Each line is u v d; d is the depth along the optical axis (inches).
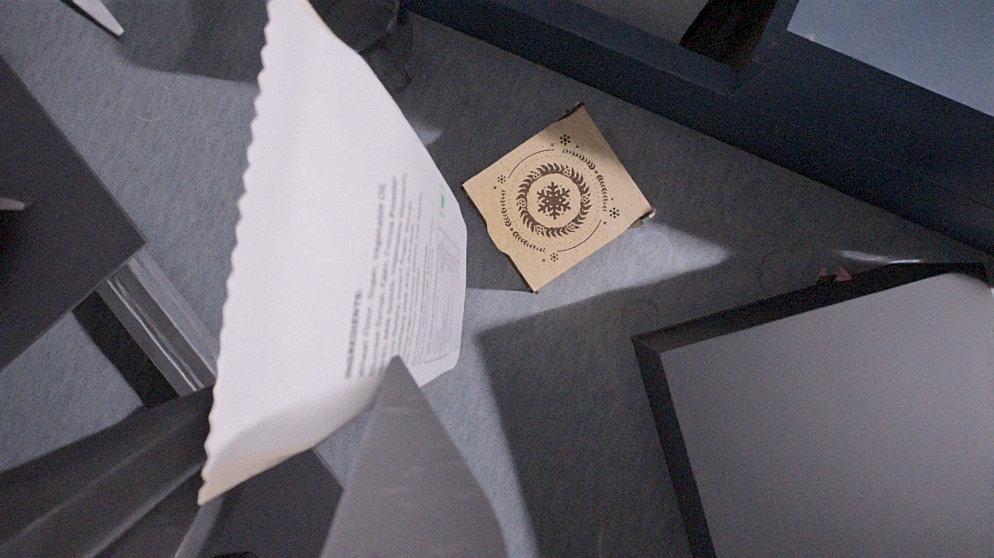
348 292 3.65
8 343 18.28
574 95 19.06
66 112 19.87
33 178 18.09
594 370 19.28
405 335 4.50
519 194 17.11
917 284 15.12
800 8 10.67
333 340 3.56
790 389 15.35
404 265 4.37
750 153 18.87
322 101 3.50
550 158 17.03
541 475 19.46
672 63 15.62
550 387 19.37
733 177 18.90
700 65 15.58
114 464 2.83
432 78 19.26
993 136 11.20
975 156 13.17
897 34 10.61
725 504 15.51
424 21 19.22
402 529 2.18
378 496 2.42
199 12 19.55
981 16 10.54
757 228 18.91
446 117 19.27
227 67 19.56
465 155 19.28
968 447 15.18
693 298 19.07
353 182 3.69
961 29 10.56
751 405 15.41
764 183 18.86
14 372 20.22
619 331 19.21
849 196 18.75
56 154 18.03
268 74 2.93
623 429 19.29
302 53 3.28
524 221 17.13
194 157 19.70
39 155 18.06
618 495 19.36
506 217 17.14
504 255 19.31
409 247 4.45
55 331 20.11
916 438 15.23
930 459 15.23
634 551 19.39
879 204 18.50
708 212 18.97
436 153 19.32
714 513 15.53
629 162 19.04
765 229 18.90
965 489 15.21
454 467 2.61
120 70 19.74
